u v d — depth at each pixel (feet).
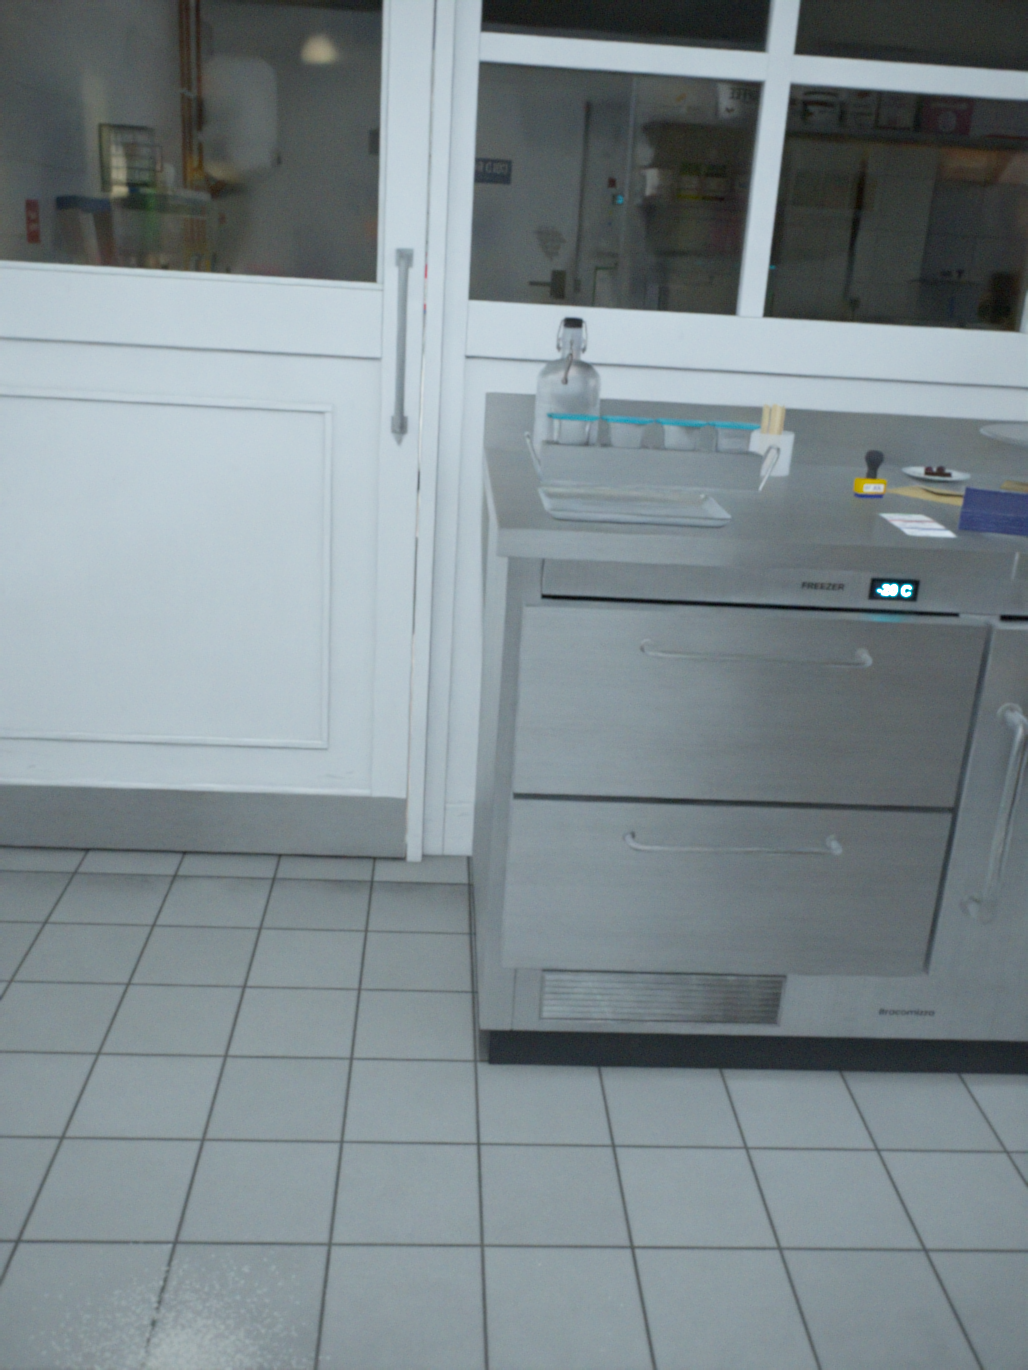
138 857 8.658
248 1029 6.863
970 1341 5.140
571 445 6.518
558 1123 6.275
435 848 8.928
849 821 5.994
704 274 21.552
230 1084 6.412
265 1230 5.487
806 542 5.540
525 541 5.474
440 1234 5.525
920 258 7.879
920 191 7.750
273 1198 5.672
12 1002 6.972
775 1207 5.805
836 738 5.851
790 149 7.638
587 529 5.512
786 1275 5.418
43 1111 6.135
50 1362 4.789
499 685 5.853
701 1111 6.428
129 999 7.064
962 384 8.085
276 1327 5.004
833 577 5.733
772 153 7.541
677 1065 6.749
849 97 34.848
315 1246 5.417
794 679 5.745
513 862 5.977
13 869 8.395
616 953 6.167
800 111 35.412
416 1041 6.850
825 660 5.573
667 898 6.081
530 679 5.682
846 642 5.699
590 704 5.736
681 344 7.881
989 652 5.758
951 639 5.720
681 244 21.309
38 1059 6.512
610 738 5.795
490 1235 5.537
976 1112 6.552
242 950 7.614
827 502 6.497
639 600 7.487
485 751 6.976
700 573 5.696
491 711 6.493
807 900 6.123
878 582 5.740
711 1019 6.457
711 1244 5.563
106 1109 6.175
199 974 7.342
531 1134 6.185
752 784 5.906
